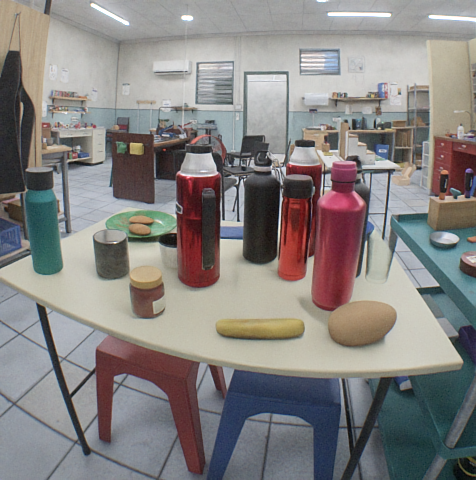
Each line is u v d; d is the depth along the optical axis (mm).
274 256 641
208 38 6495
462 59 3213
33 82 1541
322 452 371
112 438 511
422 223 782
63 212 2164
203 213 513
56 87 4960
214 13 5090
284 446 518
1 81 1263
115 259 520
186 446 455
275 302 465
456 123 3195
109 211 2846
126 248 548
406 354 281
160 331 373
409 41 5444
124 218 862
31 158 1512
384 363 274
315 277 451
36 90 1567
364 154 2131
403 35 5482
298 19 5266
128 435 534
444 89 3265
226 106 6302
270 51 6149
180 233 535
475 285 399
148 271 443
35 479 316
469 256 475
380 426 464
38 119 1583
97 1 4347
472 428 251
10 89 1280
